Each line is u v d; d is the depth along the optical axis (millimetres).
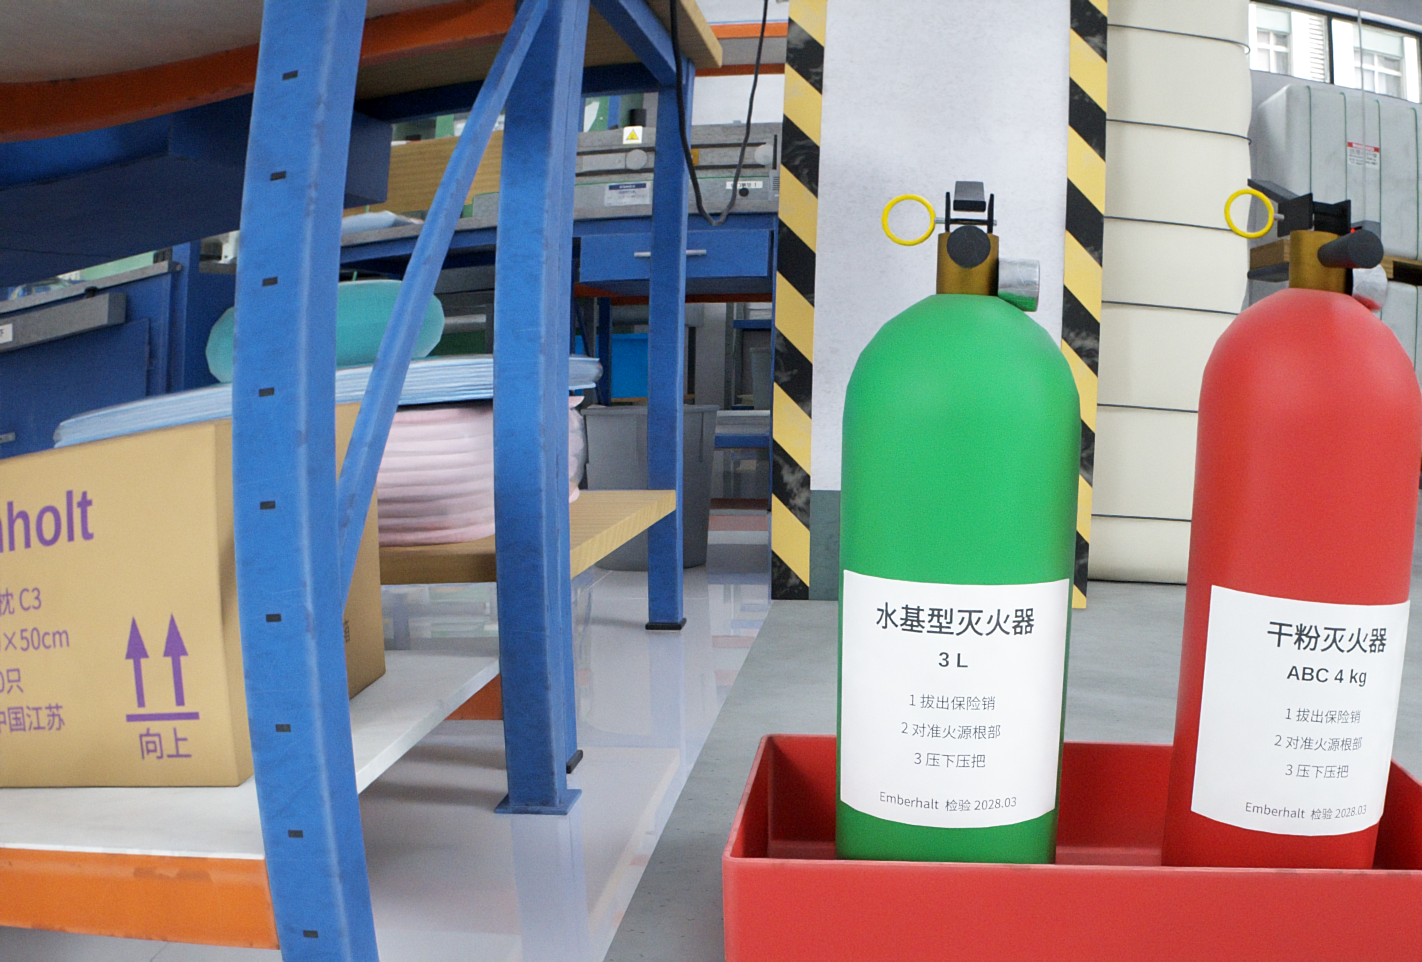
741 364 6886
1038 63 1568
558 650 946
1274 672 668
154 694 604
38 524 563
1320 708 668
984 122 1600
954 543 636
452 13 746
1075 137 1604
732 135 3047
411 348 619
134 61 714
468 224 2636
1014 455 625
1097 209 1642
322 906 547
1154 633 1690
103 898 546
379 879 821
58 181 862
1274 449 633
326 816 532
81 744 610
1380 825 868
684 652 1489
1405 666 1584
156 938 554
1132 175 1821
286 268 448
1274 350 623
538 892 814
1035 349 626
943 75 1573
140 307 2459
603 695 1293
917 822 688
